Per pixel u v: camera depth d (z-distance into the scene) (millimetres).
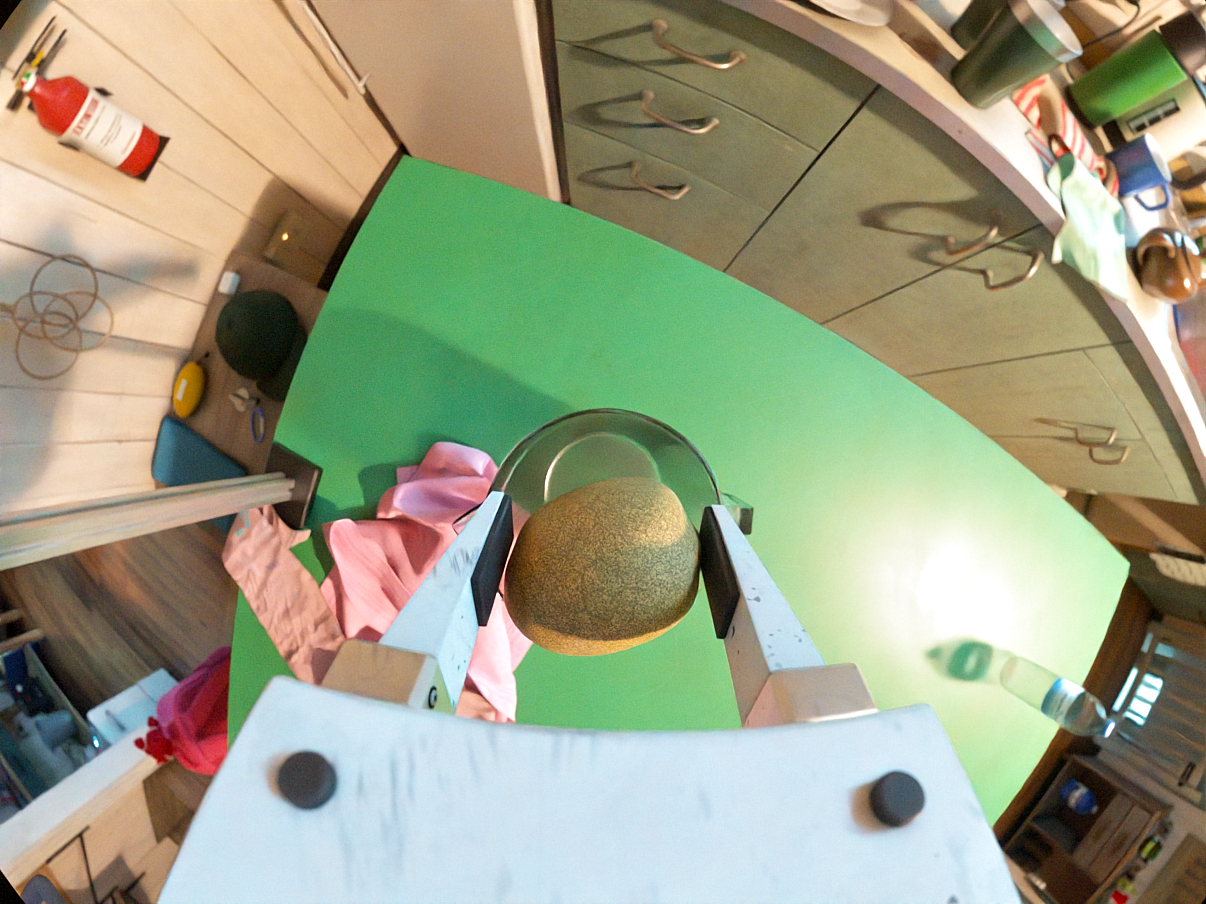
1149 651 1292
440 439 351
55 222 259
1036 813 1272
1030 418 794
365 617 333
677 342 356
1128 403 482
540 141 764
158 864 640
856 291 812
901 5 292
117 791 524
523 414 353
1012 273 480
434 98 701
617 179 843
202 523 688
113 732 707
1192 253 215
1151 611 1384
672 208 867
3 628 894
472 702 340
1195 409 340
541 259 349
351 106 764
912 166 435
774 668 63
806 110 448
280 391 670
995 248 463
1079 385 564
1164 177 220
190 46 311
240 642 348
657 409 357
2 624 893
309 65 573
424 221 342
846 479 367
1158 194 319
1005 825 1391
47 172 202
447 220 343
